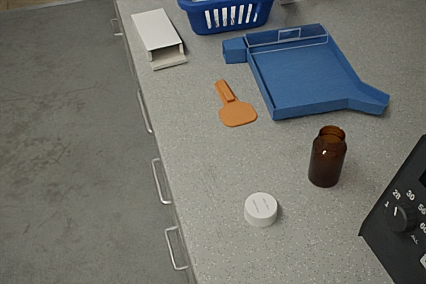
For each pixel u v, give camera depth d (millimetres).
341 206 554
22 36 2526
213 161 612
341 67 720
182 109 687
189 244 527
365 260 504
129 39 820
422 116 654
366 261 503
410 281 450
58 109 2099
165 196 1732
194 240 531
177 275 1508
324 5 870
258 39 770
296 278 493
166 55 780
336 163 601
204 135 647
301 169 597
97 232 1635
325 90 684
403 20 823
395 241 463
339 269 498
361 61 747
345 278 491
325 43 774
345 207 553
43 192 1771
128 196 1740
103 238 1617
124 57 2355
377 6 859
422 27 805
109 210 1699
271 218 533
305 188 575
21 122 2049
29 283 1513
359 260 505
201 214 555
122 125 2009
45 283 1510
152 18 818
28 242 1620
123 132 1978
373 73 725
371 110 646
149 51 790
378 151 612
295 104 665
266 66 730
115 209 1701
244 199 567
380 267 498
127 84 2203
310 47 760
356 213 547
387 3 864
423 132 633
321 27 777
